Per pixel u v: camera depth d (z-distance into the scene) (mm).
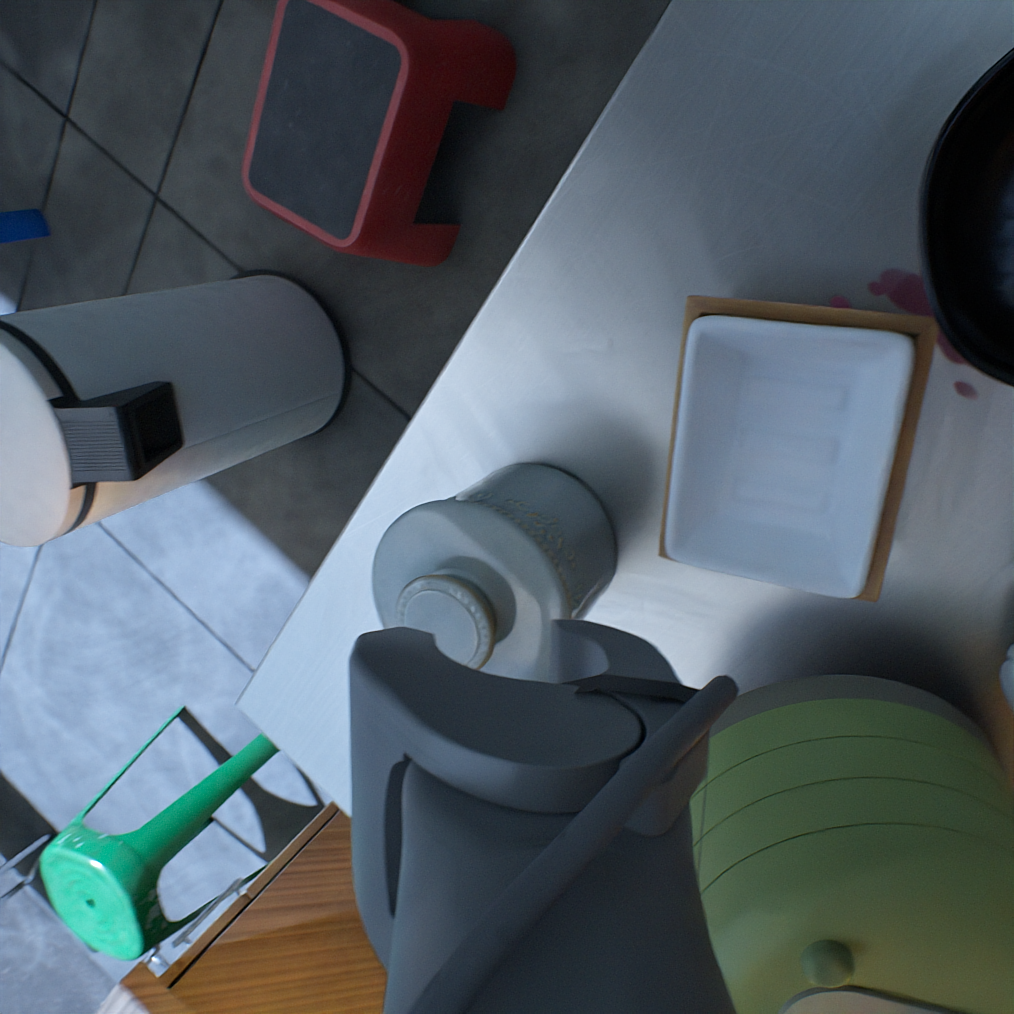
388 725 205
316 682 601
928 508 380
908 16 322
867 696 369
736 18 347
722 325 344
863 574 354
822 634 422
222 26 1413
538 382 443
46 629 2276
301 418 1469
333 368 1496
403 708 198
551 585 378
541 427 452
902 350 317
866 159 344
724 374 367
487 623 375
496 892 150
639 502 442
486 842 166
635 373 418
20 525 1123
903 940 297
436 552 396
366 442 1580
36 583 2222
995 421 356
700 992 135
